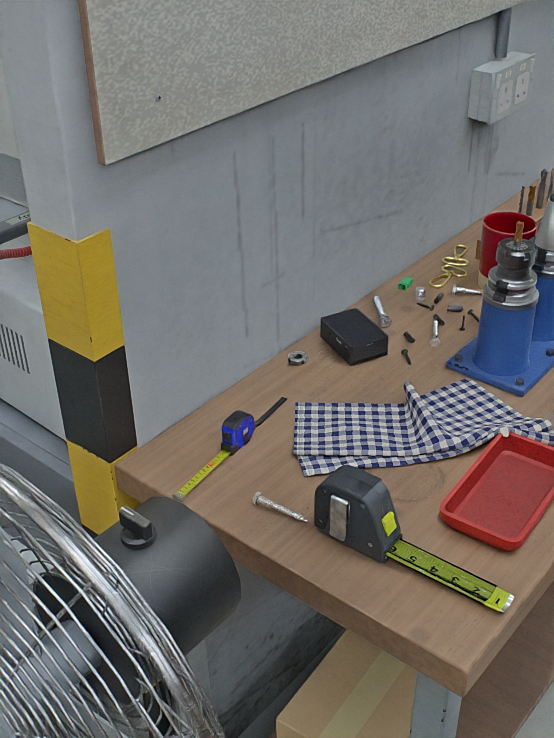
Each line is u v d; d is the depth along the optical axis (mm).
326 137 1248
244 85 1046
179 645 705
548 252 1265
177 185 1055
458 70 1464
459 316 1412
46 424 1482
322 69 1148
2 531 619
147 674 660
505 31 1497
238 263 1195
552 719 1846
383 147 1370
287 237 1259
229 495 1082
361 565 986
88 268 989
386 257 1494
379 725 1449
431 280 1495
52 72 869
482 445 1152
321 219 1309
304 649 1783
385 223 1453
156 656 516
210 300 1176
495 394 1241
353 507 972
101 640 687
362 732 1439
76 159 927
